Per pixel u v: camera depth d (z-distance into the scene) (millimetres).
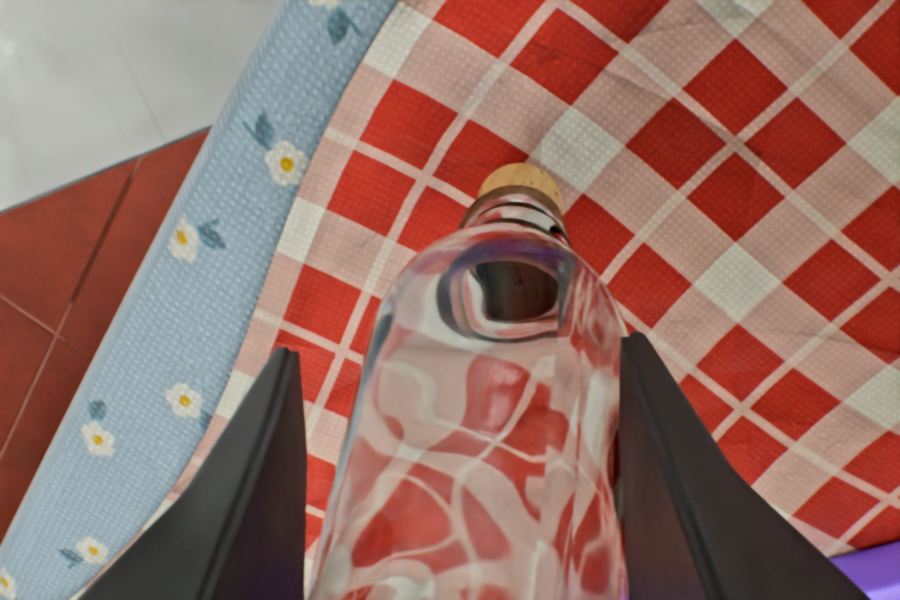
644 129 191
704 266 203
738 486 103
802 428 219
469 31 184
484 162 197
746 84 184
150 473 247
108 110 271
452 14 183
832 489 225
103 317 1373
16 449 1506
